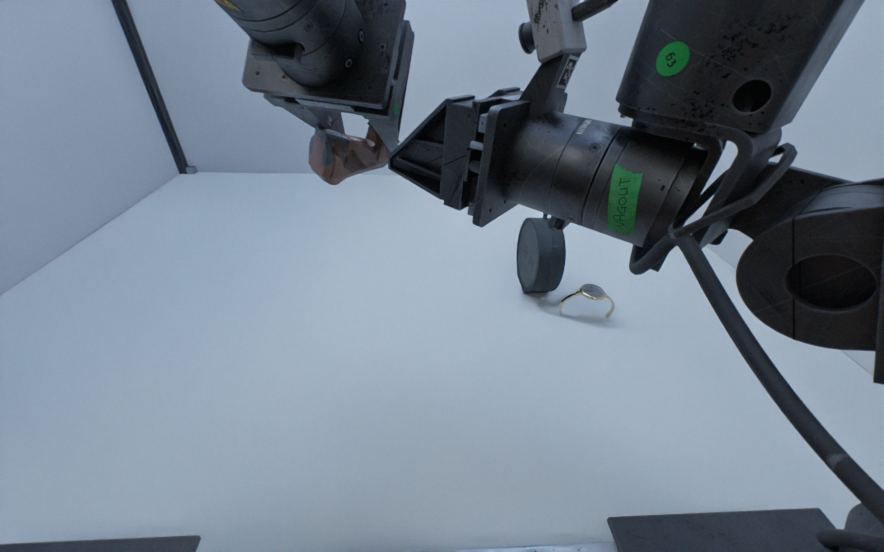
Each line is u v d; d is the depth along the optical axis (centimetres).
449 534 31.1
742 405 42.8
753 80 14.8
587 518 32.4
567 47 18.7
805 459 37.7
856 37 49.0
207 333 49.3
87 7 68.8
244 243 68.6
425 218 79.8
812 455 38.0
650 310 56.6
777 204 18.5
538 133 20.9
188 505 32.2
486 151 20.2
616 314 55.5
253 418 39.3
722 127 15.0
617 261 68.0
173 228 72.4
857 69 48.9
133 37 77.9
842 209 13.1
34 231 59.1
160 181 88.6
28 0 58.2
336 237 71.7
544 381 44.7
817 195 16.3
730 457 37.5
